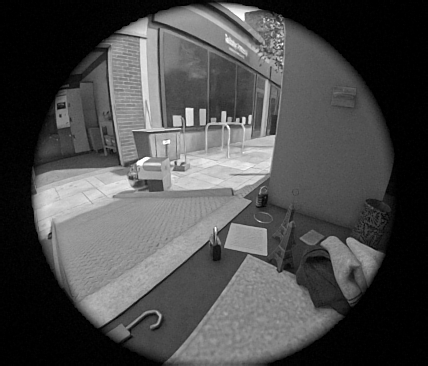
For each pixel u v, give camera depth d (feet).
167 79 10.950
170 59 10.621
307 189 1.935
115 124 9.480
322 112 1.583
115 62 8.052
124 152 10.145
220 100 16.371
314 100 1.590
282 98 1.780
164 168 6.072
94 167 10.479
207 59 13.381
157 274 1.210
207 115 15.389
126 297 1.012
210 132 16.689
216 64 14.451
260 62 20.899
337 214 1.795
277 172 2.103
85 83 13.973
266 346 0.762
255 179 8.678
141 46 8.875
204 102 14.597
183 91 12.382
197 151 15.638
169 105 11.731
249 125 23.102
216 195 2.770
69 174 9.137
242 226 1.829
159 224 2.101
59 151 12.636
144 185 6.231
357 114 1.385
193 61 12.265
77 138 13.660
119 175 8.975
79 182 7.932
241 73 18.146
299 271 1.157
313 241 1.559
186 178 8.649
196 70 12.790
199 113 14.462
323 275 1.052
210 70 14.062
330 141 1.625
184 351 0.741
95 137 14.391
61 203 5.815
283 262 1.247
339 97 1.428
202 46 12.517
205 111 15.012
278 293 1.078
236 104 18.964
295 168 1.948
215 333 0.844
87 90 14.389
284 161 2.004
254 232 1.734
